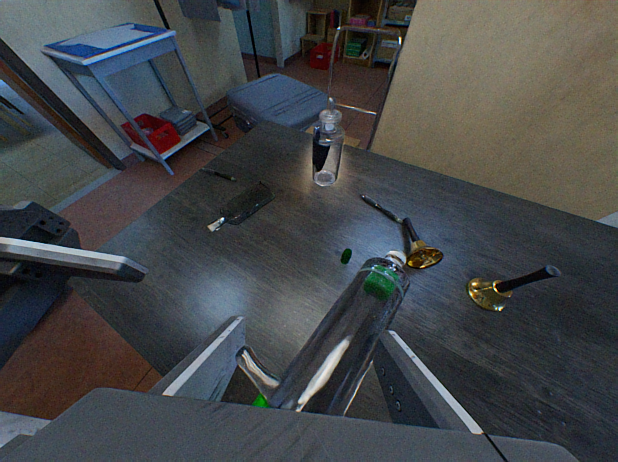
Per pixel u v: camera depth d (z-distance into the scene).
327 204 0.557
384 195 0.570
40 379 0.958
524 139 0.719
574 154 0.684
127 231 0.525
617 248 0.461
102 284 0.447
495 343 0.365
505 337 0.369
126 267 0.100
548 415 0.310
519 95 0.645
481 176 0.881
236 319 0.097
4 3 1.035
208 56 2.016
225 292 0.430
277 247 0.487
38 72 1.208
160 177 1.730
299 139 0.732
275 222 0.528
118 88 1.542
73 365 0.985
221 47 2.091
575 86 0.578
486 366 0.346
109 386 0.935
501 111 0.694
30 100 1.443
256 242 0.496
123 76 1.538
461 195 0.562
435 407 0.052
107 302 0.425
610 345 0.358
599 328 0.373
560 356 0.351
